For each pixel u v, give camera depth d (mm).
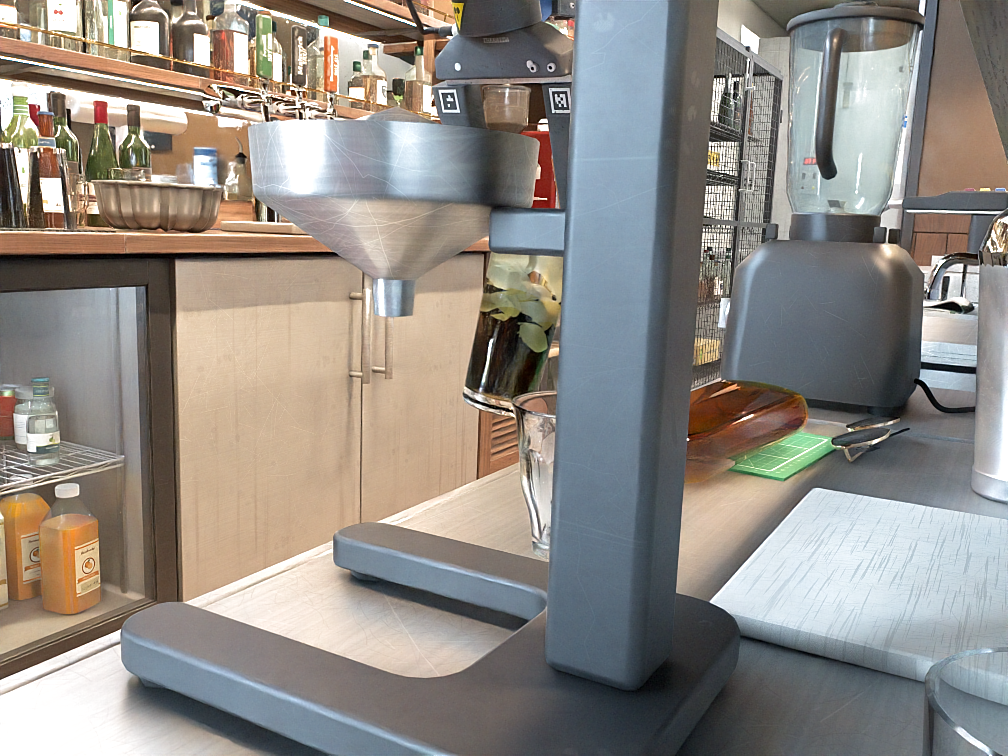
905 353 970
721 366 1066
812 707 367
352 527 492
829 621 423
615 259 304
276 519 2159
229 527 2029
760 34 7357
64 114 2077
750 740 342
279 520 2168
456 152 319
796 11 7330
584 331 313
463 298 2764
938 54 3602
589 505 321
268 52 2244
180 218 1852
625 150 298
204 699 340
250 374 2031
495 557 455
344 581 478
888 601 449
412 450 2620
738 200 5171
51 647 1675
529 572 437
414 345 2569
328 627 423
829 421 946
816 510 595
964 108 3580
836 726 354
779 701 371
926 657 390
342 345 2295
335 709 309
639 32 290
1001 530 567
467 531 563
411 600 457
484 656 351
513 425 3157
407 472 2611
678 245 303
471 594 438
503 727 301
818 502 613
